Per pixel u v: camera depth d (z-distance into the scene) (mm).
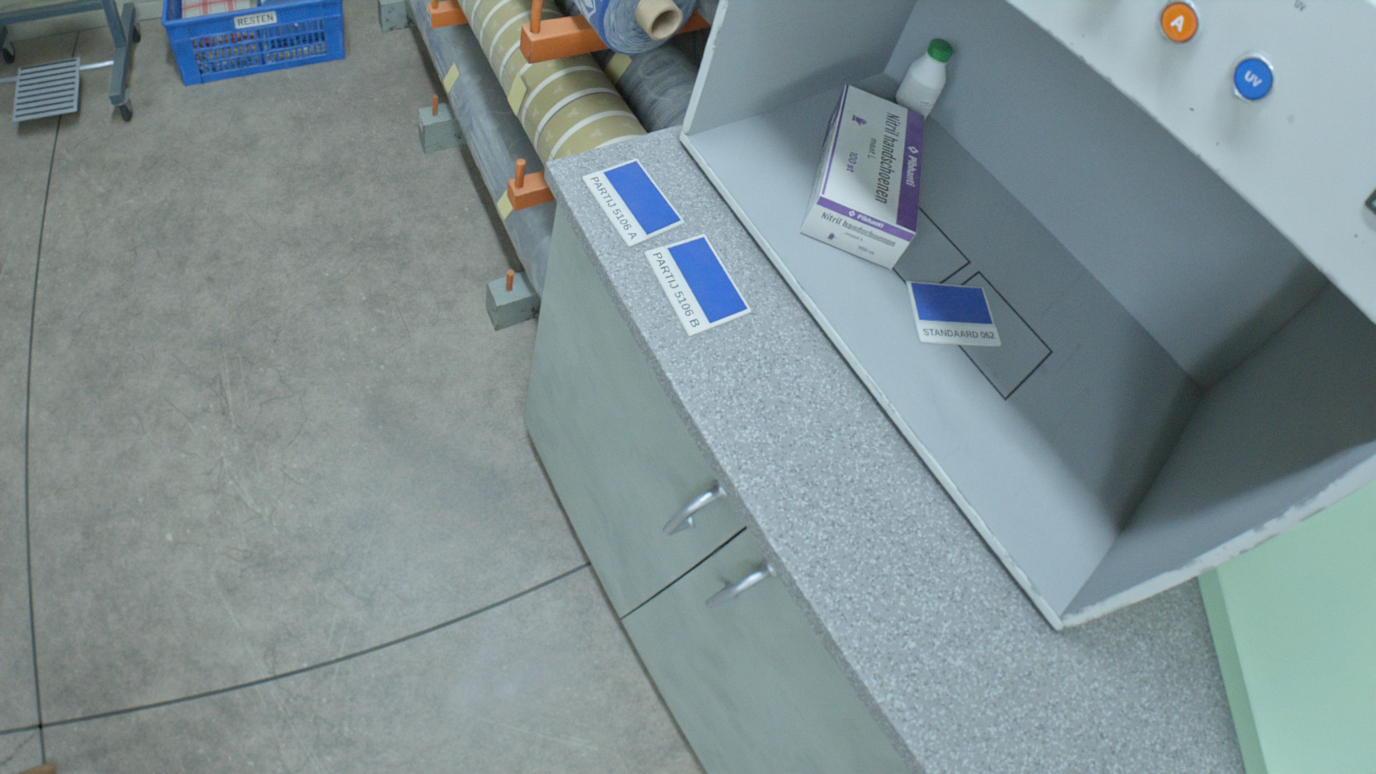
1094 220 722
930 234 761
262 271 1490
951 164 874
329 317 1436
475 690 847
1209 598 376
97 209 1491
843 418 574
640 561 802
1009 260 736
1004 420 553
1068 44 393
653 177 812
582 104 1208
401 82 2155
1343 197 233
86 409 1074
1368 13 219
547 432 1104
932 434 541
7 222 1362
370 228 1672
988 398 575
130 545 887
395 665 857
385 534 1062
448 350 1434
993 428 546
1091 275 723
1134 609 390
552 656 923
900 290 686
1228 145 297
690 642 692
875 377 592
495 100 1700
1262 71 270
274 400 1235
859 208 691
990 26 848
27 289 1241
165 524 947
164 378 1196
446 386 1359
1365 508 324
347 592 949
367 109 2026
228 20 1887
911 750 316
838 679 423
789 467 529
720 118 862
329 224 1653
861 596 428
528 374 1422
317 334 1392
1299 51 256
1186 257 607
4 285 1224
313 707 756
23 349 1121
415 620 935
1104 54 370
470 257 1662
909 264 718
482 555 1067
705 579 628
